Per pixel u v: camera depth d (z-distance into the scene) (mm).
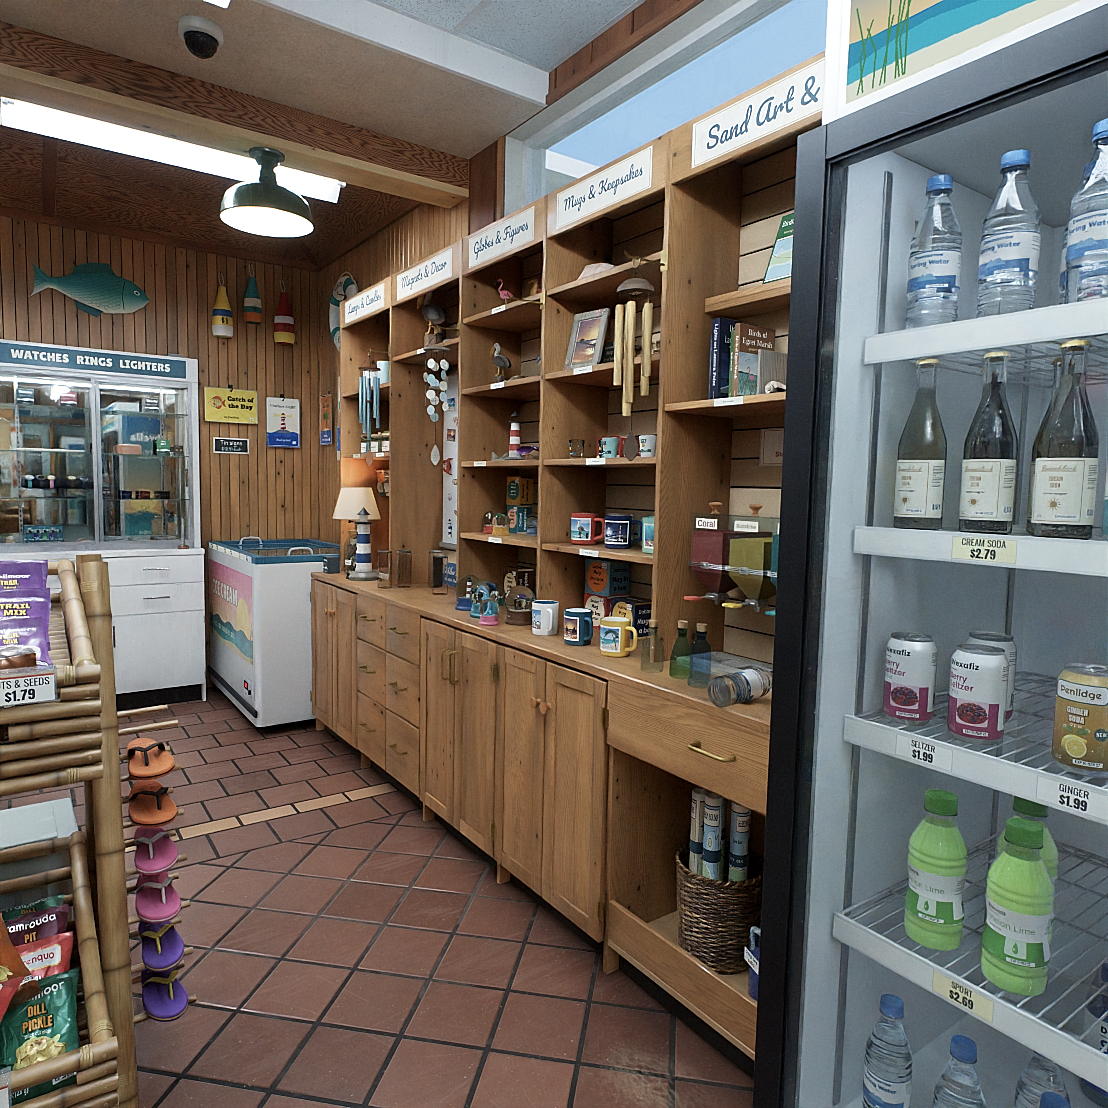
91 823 1711
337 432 4496
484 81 2574
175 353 4348
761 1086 1104
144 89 2511
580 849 2015
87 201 3927
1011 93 794
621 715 1852
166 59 2477
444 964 1995
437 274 2887
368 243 4100
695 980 1702
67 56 2386
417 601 2906
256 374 4615
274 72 2543
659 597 1962
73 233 4026
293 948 2050
